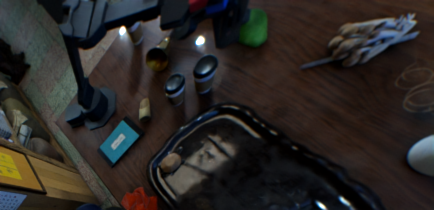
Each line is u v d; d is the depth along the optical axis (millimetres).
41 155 1457
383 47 373
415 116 360
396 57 376
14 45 2880
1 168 930
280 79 480
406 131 365
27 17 2688
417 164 346
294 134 459
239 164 489
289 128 465
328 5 437
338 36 401
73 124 926
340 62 421
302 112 453
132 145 723
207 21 592
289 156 431
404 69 370
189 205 555
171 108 646
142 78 721
